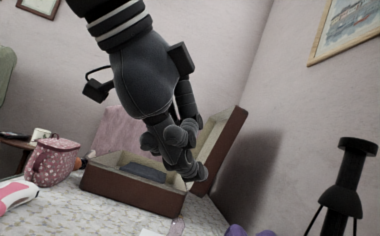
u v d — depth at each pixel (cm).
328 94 77.5
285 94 107.8
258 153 113.8
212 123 151.0
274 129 106.3
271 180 93.5
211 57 175.0
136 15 20.1
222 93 175.3
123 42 20.3
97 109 163.1
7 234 46.6
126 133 157.9
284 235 74.3
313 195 68.1
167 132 22.5
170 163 25.1
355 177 19.0
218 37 176.2
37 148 73.1
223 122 127.8
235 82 176.9
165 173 144.7
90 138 162.0
